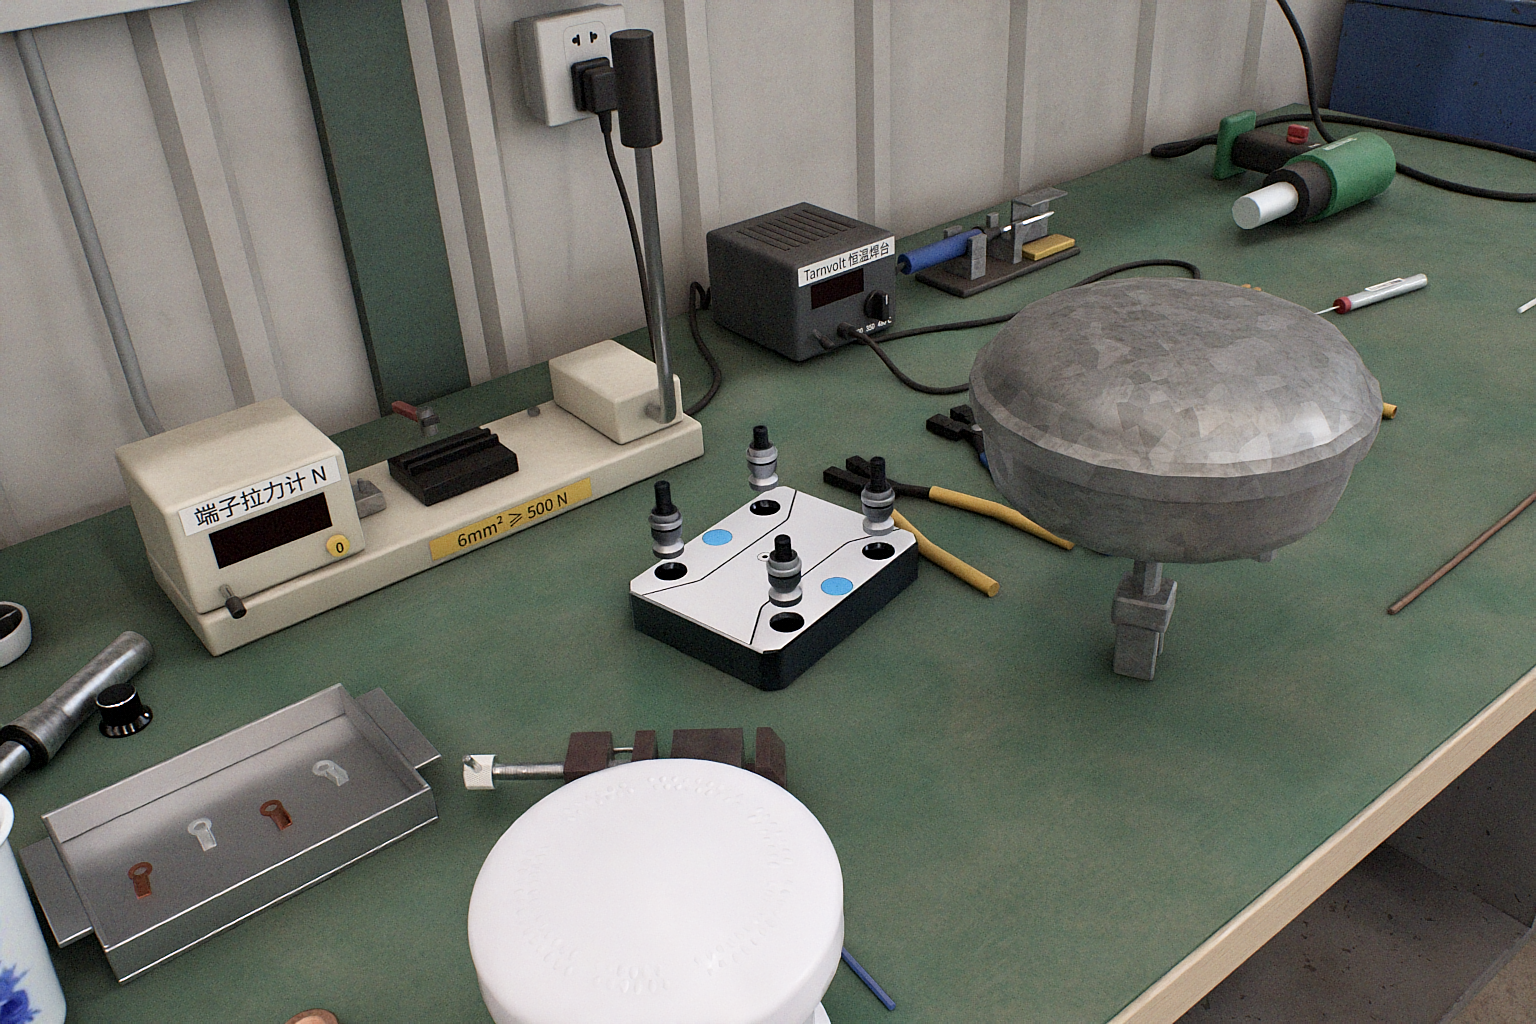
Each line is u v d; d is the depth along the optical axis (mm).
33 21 870
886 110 1413
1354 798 722
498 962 492
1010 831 713
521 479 994
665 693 824
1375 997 1397
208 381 1092
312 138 1069
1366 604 868
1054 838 708
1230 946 662
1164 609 783
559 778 729
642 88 876
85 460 1055
